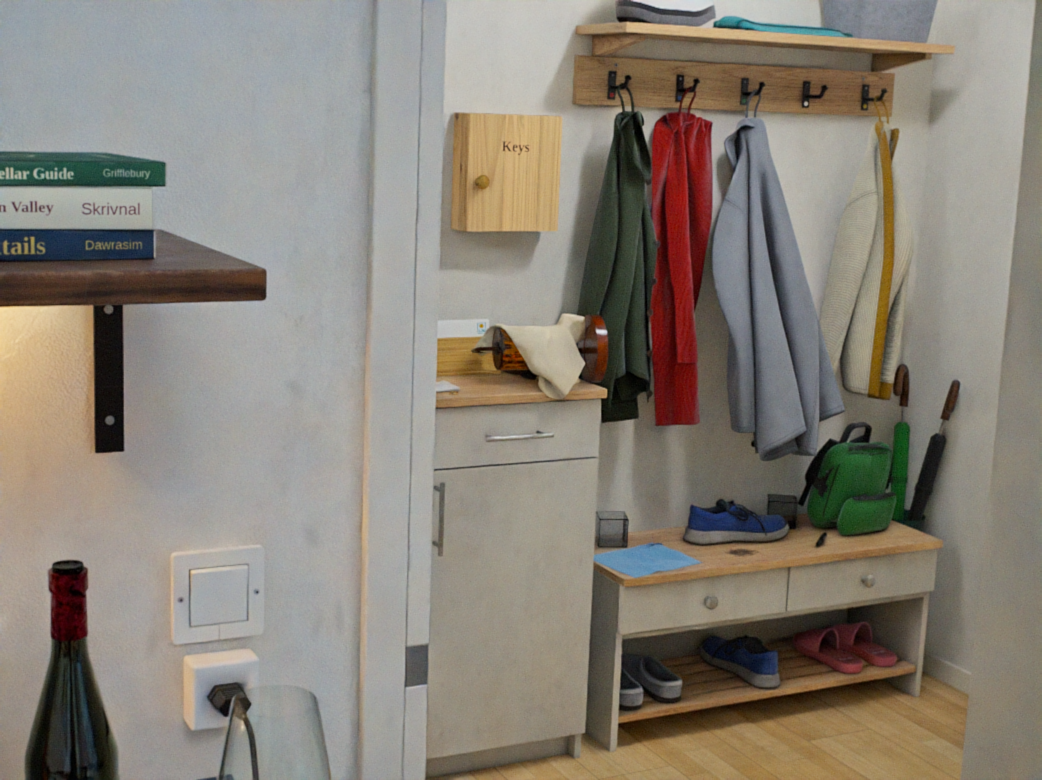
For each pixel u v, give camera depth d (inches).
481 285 148.62
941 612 171.55
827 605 157.22
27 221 41.79
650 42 152.11
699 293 160.09
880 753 151.12
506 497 137.81
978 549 165.80
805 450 153.65
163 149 52.99
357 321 57.38
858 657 168.34
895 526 166.86
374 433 57.92
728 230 152.88
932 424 171.46
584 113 150.25
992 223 161.58
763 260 153.14
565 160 150.25
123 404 53.63
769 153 155.57
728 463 165.75
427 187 57.07
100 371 53.05
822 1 160.41
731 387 153.73
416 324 57.88
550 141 145.28
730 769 146.20
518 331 139.15
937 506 171.35
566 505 140.80
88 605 54.72
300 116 54.97
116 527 54.66
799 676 161.70
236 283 42.23
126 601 55.32
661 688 152.59
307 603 58.55
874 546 158.77
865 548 157.91
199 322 54.68
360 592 59.47
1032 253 78.19
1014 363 79.70
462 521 136.24
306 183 55.52
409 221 57.00
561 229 151.43
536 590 141.01
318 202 55.86
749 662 158.67
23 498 53.00
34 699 54.44
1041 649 78.90
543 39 146.83
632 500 161.02
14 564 53.27
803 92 160.32
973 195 163.91
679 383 154.23
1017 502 79.97
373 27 55.39
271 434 56.66
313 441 57.46
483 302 149.04
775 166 161.50
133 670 55.91
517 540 139.14
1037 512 78.73
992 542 81.76
